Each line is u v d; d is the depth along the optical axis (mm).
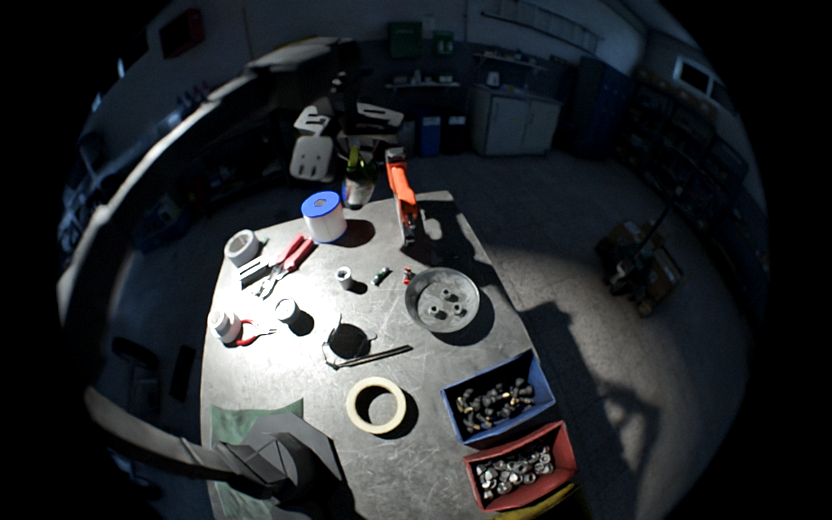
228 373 368
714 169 1207
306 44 125
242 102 94
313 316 472
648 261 1114
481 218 1925
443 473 277
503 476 248
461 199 2093
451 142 2552
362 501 240
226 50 1148
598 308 1337
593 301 1377
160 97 1043
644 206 2275
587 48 1797
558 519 172
